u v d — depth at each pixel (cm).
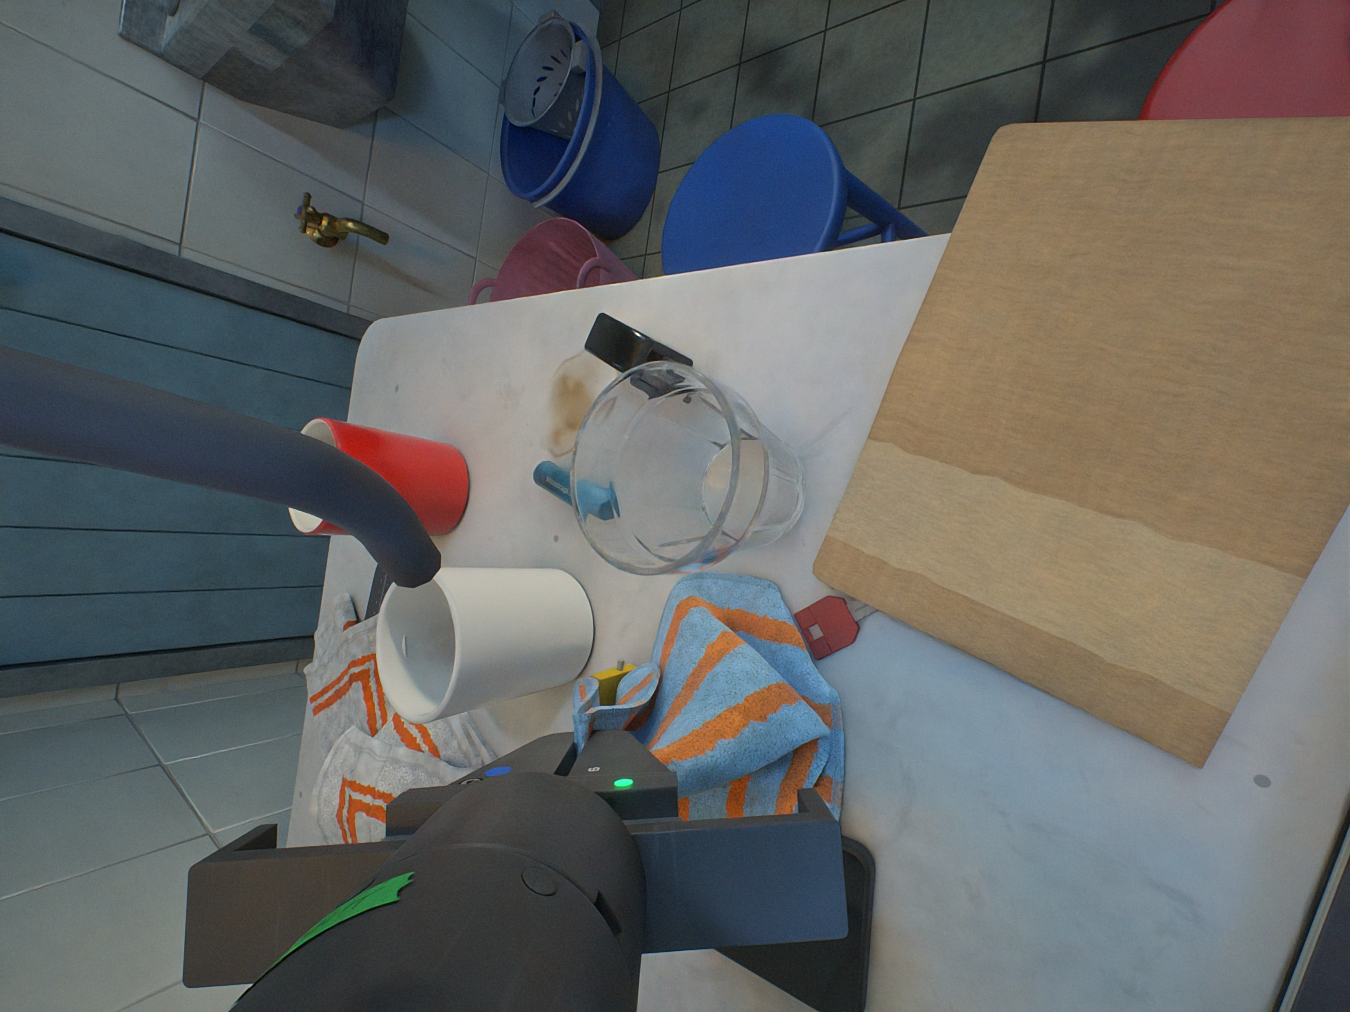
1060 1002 20.3
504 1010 6.5
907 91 102.0
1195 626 18.8
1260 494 18.1
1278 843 17.6
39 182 77.9
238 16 75.2
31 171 77.3
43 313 78.5
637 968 10.2
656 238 134.0
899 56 103.4
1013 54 92.3
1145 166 20.6
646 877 13.0
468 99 125.8
